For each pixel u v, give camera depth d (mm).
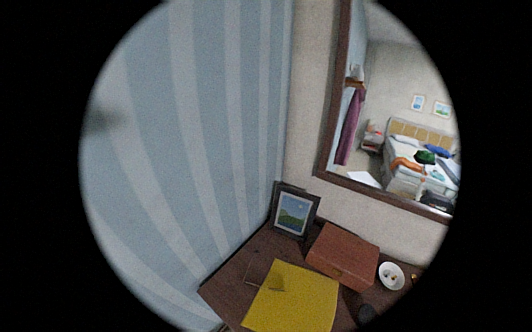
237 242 499
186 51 186
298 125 508
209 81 239
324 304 327
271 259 467
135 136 169
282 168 617
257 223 586
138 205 195
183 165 251
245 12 234
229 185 375
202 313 440
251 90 333
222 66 248
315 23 335
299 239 530
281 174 628
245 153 390
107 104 127
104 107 125
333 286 373
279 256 478
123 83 135
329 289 366
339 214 541
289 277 409
